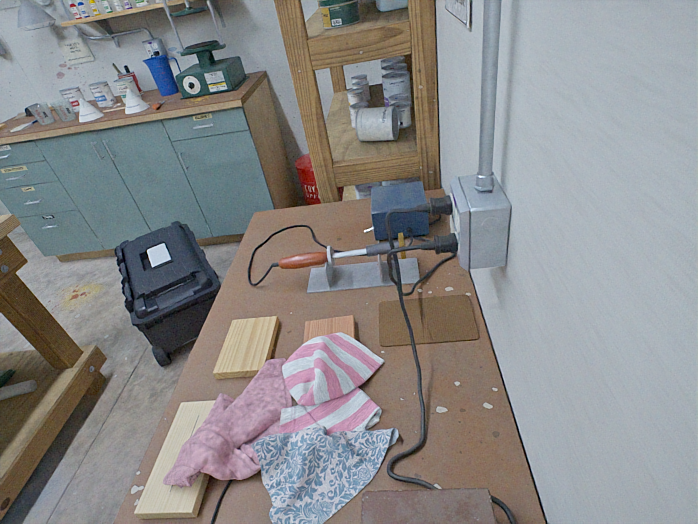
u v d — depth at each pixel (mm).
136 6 2397
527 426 559
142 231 2636
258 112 2373
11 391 1632
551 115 365
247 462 606
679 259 216
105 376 1944
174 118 2173
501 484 548
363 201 1238
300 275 993
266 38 2468
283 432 650
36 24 2481
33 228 2661
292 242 1119
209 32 2462
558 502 460
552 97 359
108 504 1444
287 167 2887
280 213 1264
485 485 550
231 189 2419
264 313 903
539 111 393
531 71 404
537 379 490
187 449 619
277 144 2696
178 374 1877
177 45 2514
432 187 1319
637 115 239
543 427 486
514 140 483
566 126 337
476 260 575
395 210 614
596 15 273
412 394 679
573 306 360
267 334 822
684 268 213
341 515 550
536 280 455
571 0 306
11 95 2750
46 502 1489
